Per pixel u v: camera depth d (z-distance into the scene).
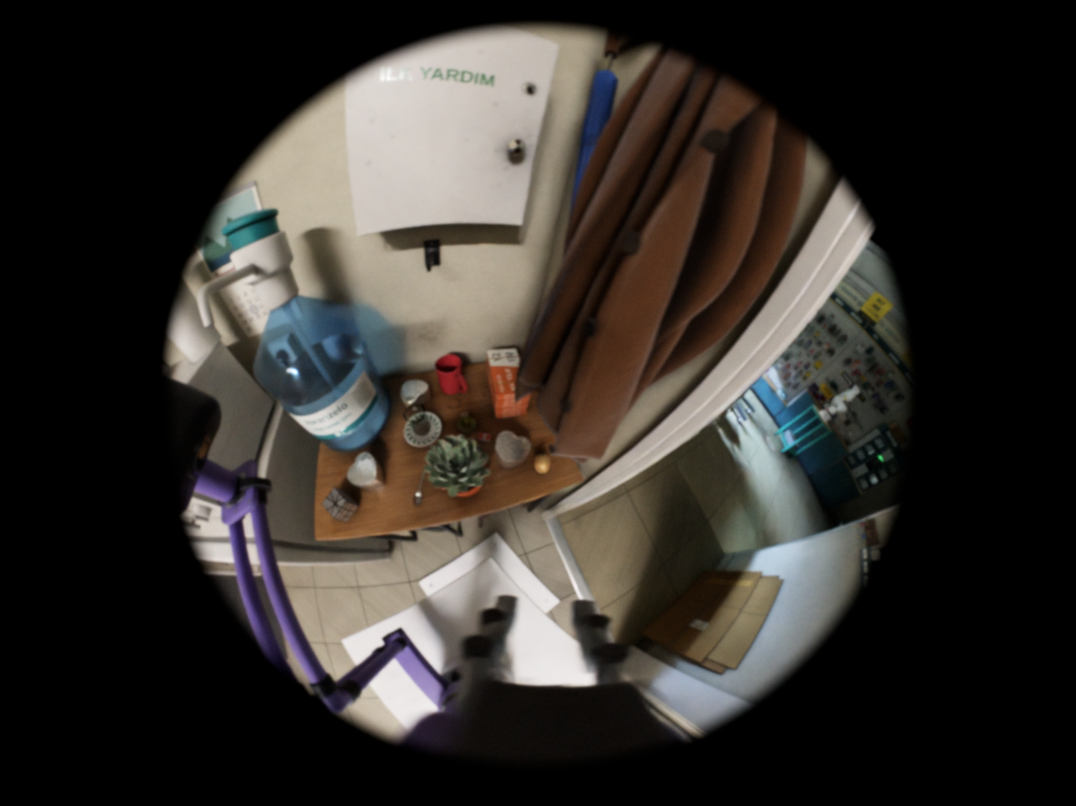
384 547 0.719
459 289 0.510
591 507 1.178
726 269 0.110
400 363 0.610
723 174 0.069
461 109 0.118
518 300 0.614
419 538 0.873
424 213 0.244
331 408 0.305
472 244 0.423
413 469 0.463
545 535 1.032
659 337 0.194
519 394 0.400
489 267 0.493
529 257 0.508
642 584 0.874
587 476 0.573
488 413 0.615
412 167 0.170
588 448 0.318
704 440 1.701
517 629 0.256
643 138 0.070
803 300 0.090
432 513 0.409
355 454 0.437
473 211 0.276
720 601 0.555
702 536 1.089
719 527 1.136
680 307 0.160
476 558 0.873
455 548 0.892
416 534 0.882
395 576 0.700
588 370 0.206
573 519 1.118
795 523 1.132
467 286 0.513
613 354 0.188
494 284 0.540
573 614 0.079
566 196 0.375
